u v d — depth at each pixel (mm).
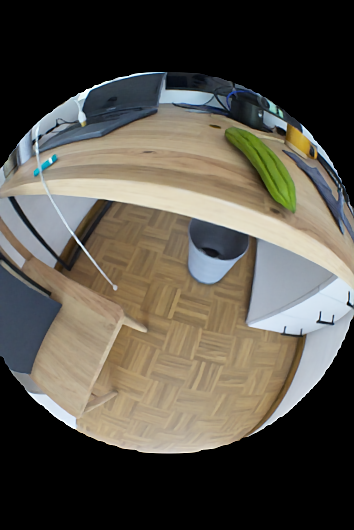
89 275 907
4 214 379
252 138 129
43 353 304
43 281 403
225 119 256
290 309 418
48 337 329
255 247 979
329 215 132
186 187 132
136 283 886
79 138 216
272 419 308
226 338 747
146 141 184
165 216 1088
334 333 345
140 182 137
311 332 593
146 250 974
